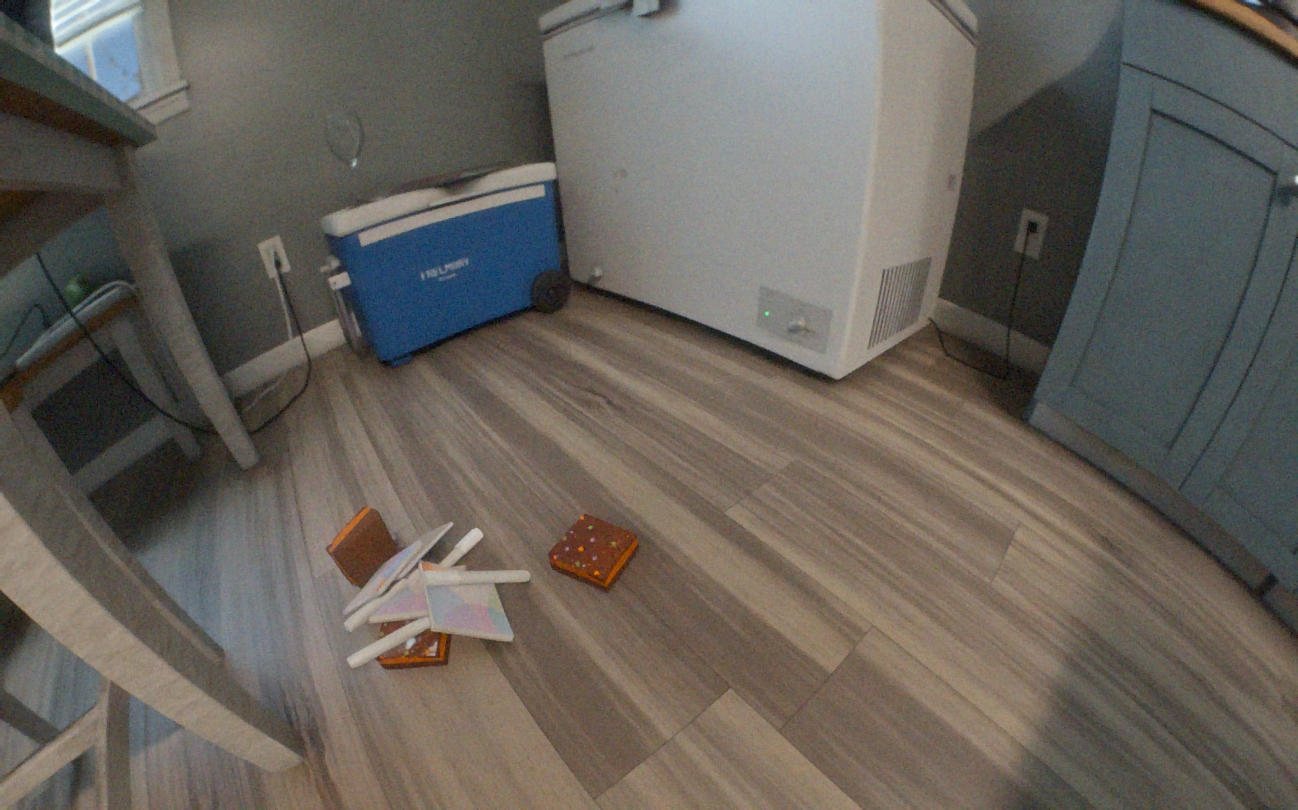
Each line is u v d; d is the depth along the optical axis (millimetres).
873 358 942
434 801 376
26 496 139
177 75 508
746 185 725
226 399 734
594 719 436
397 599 506
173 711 263
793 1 425
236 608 553
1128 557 478
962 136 651
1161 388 424
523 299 1179
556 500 669
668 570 564
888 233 651
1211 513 389
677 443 745
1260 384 248
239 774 377
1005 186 724
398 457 784
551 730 429
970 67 535
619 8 641
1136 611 411
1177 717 289
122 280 716
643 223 991
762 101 591
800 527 596
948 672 422
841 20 401
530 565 585
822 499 631
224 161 752
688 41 602
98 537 304
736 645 483
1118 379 492
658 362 956
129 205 403
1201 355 337
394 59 862
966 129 647
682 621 511
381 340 999
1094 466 637
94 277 648
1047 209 668
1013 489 612
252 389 1152
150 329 784
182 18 410
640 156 873
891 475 657
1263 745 187
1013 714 370
